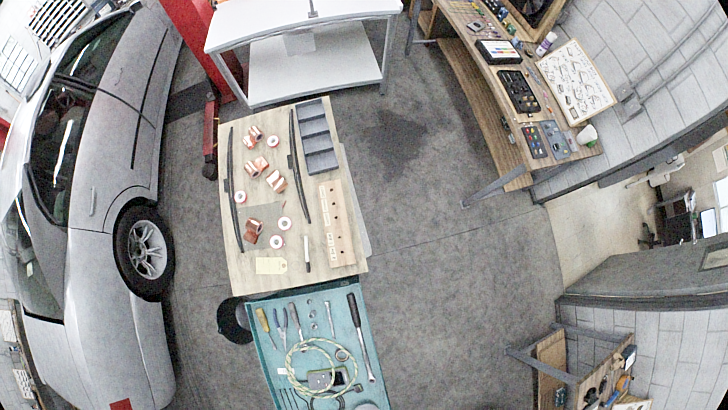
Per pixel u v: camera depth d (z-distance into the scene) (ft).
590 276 5.166
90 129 2.926
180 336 5.025
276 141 3.148
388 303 5.415
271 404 4.729
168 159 6.153
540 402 4.123
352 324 2.829
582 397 2.237
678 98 1.243
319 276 2.828
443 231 5.802
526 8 3.326
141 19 3.999
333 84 5.813
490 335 5.211
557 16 2.960
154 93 5.097
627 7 1.440
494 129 5.790
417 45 7.166
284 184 2.941
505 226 5.845
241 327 5.153
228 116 6.461
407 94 6.661
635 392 1.848
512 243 5.745
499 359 5.047
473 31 3.732
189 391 4.631
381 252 5.677
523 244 5.740
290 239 2.919
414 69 6.897
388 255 5.663
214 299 5.321
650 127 2.035
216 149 6.016
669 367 1.183
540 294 5.426
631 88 2.146
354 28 6.342
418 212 5.898
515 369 4.954
